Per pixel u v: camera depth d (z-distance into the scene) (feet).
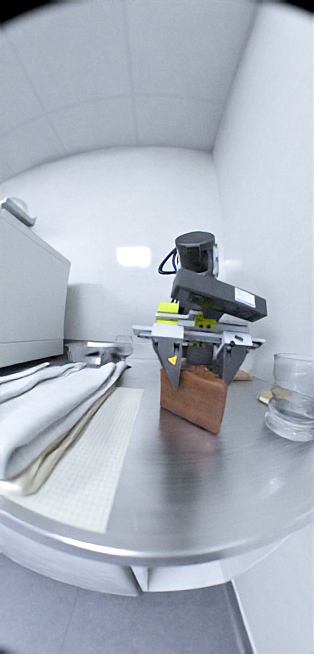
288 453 0.311
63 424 0.365
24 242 0.813
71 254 1.913
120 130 1.369
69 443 0.328
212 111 0.930
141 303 2.014
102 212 1.904
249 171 1.007
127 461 0.327
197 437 0.454
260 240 1.144
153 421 0.551
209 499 0.214
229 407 0.680
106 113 0.930
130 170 1.874
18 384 0.539
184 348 2.019
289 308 0.883
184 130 1.425
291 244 0.778
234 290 0.491
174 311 0.654
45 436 0.277
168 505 0.203
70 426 0.388
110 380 0.851
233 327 0.622
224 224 1.941
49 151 1.403
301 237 0.672
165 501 0.213
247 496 0.206
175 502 0.211
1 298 0.723
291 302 0.860
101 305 1.978
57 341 1.521
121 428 0.480
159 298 2.025
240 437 0.437
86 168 1.803
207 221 2.010
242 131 0.798
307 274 0.689
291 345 0.862
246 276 1.476
